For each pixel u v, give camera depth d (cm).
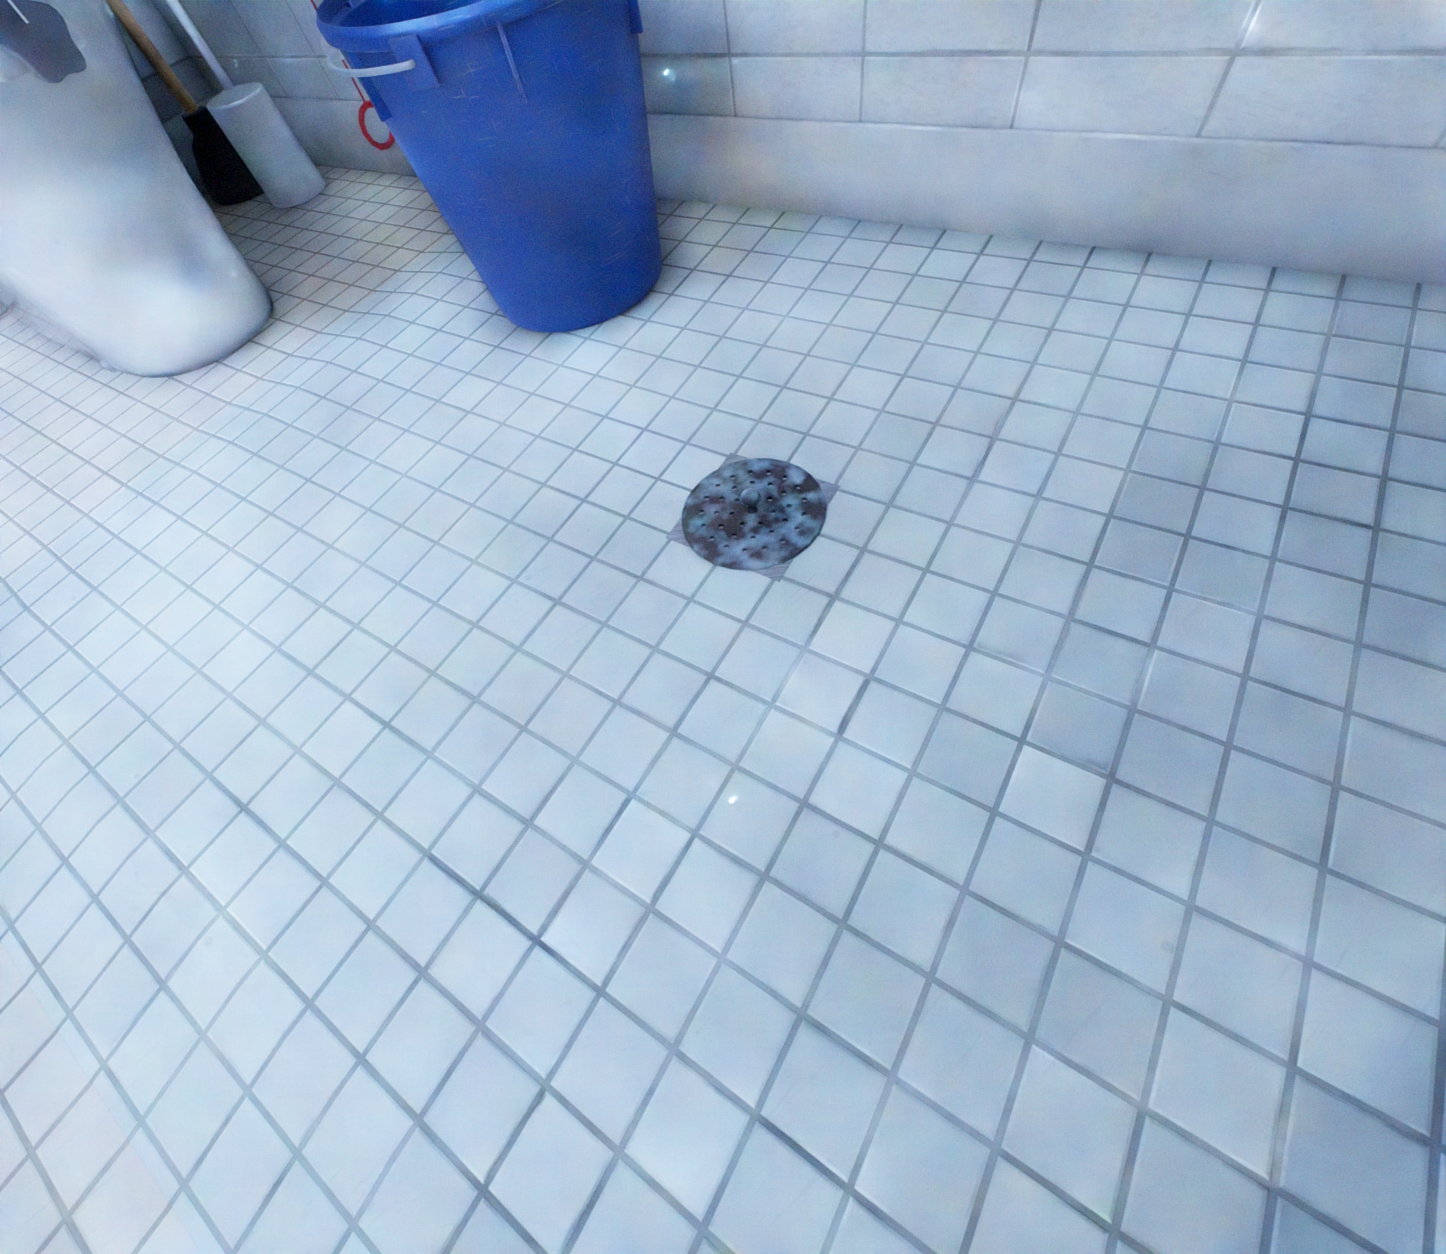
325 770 42.8
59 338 83.8
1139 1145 26.2
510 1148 29.7
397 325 73.3
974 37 51.3
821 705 39.5
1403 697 33.7
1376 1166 24.8
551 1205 28.3
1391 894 29.3
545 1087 30.8
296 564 54.7
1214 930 29.8
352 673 47.1
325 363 71.6
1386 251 48.3
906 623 41.6
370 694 45.7
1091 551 41.9
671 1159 28.5
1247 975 28.7
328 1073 32.6
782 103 62.9
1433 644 34.8
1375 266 49.3
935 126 57.5
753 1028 30.7
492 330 69.5
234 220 103.6
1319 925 29.1
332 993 34.8
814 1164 27.6
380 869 38.3
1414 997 27.2
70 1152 33.8
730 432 54.6
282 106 103.1
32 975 39.4
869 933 32.1
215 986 36.2
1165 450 45.2
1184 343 50.1
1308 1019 27.5
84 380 82.2
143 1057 35.3
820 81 59.6
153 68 95.8
